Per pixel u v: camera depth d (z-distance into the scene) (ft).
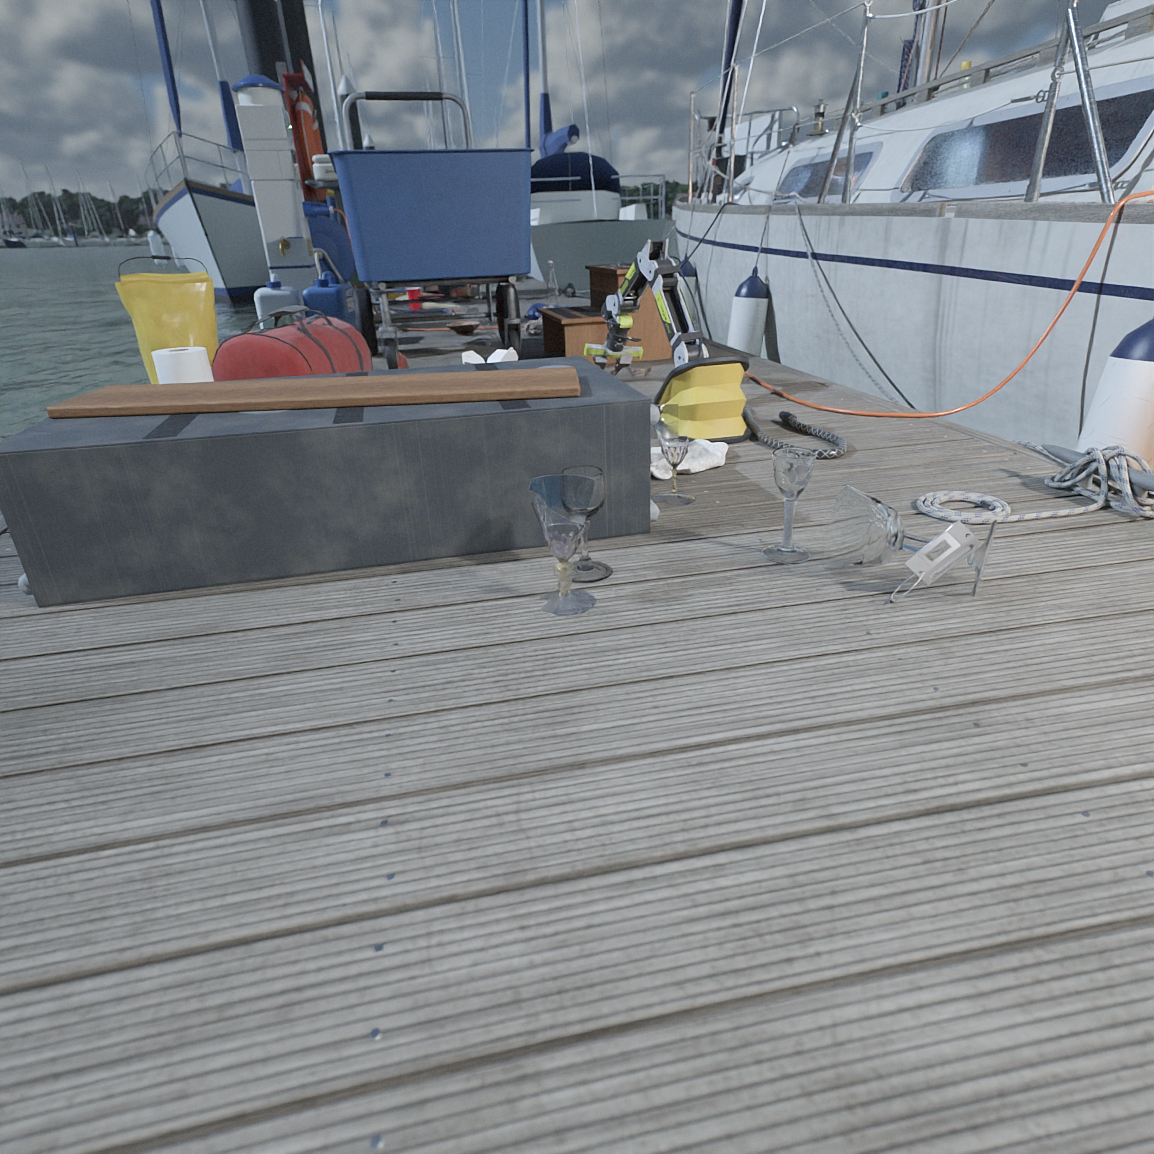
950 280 7.185
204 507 3.469
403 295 19.325
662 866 1.943
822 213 9.039
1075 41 5.973
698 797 2.168
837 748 2.346
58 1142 1.429
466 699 2.668
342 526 3.644
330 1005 1.637
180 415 3.761
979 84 9.952
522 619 3.204
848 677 2.703
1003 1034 1.530
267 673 2.893
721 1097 1.436
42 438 3.404
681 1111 1.416
